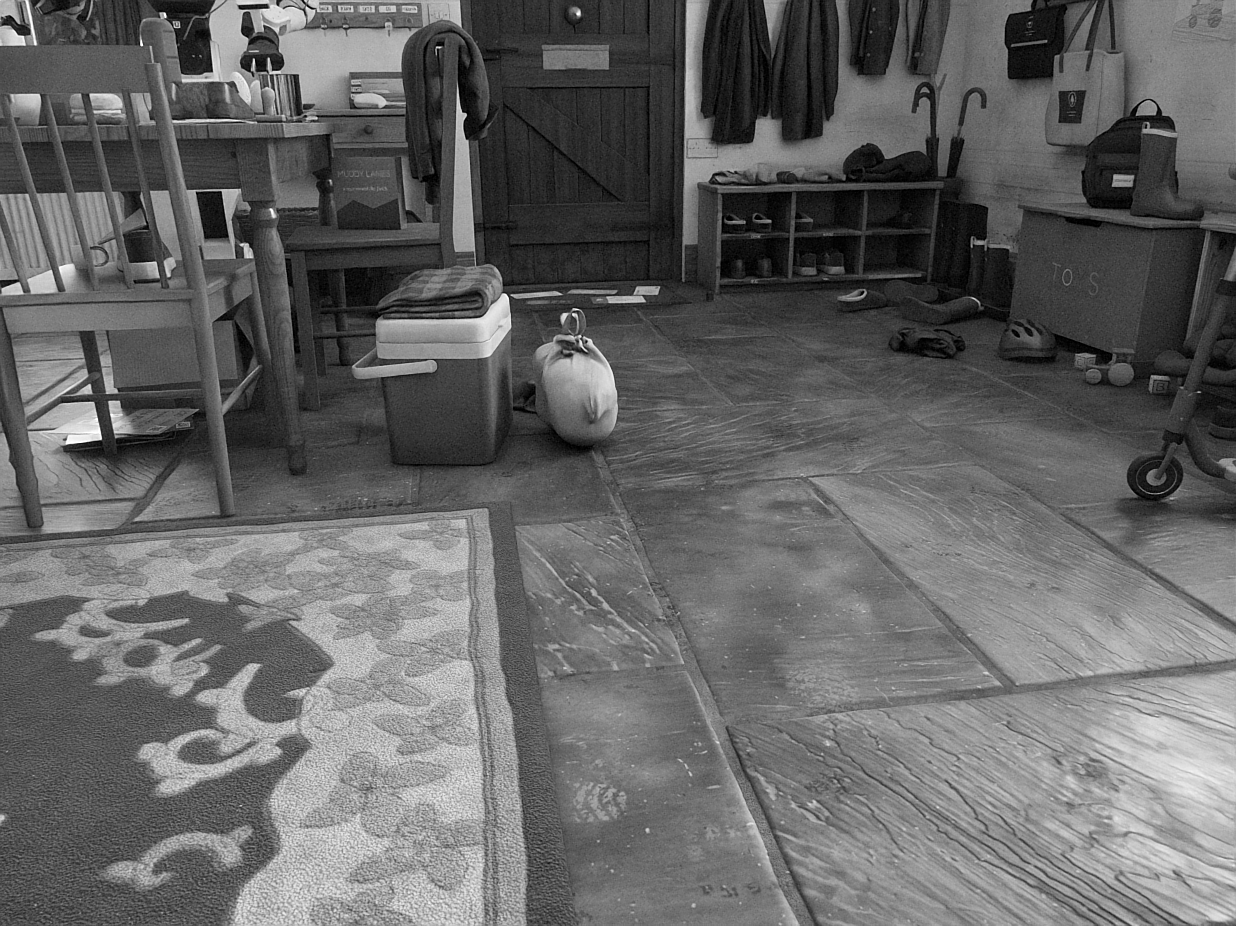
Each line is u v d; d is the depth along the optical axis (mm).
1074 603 1549
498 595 1569
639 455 2256
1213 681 1331
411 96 2597
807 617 1516
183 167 1894
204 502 2002
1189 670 1362
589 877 1000
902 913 948
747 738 1219
